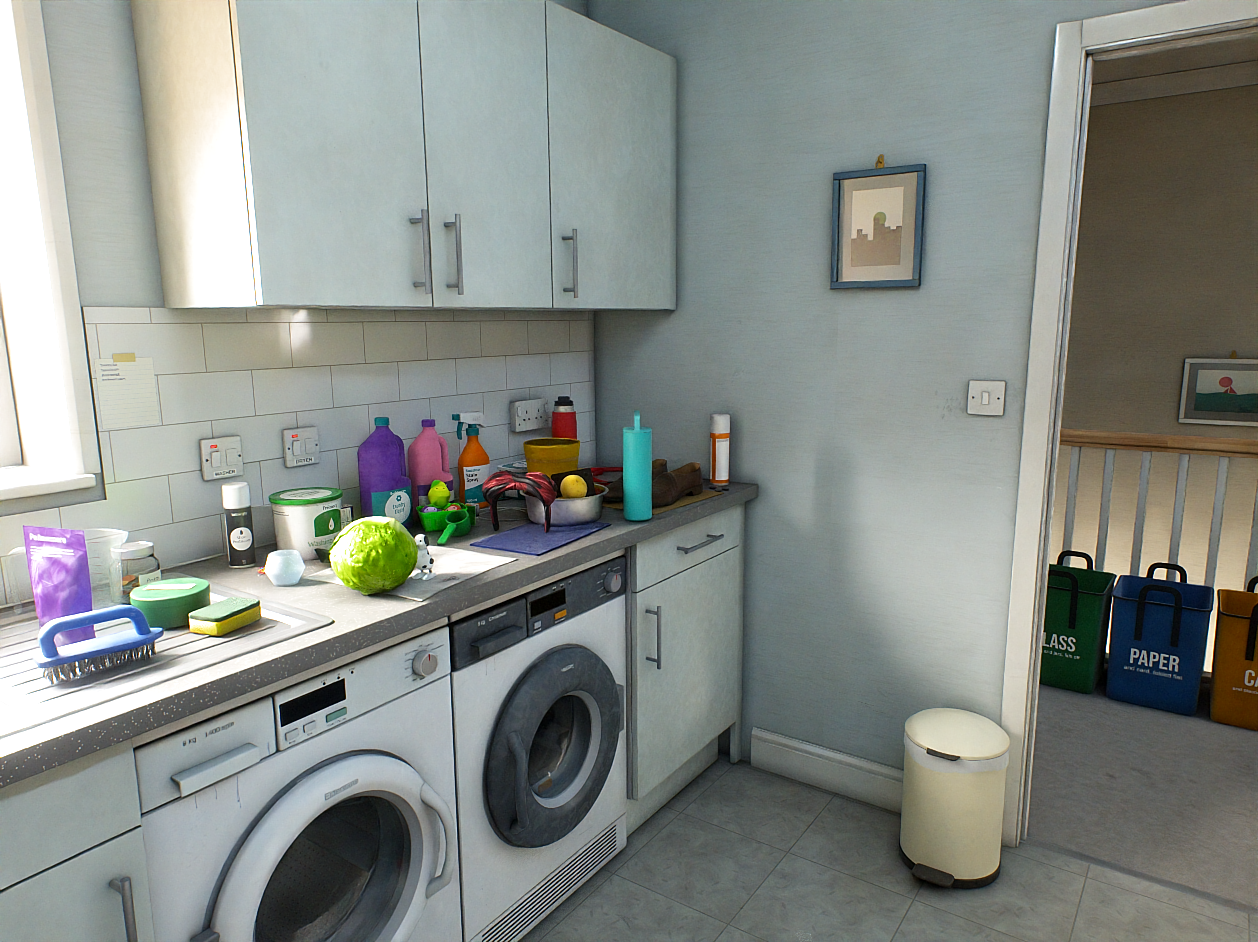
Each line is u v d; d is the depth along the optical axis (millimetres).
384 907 1624
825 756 2583
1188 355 4019
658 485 2314
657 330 2707
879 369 2326
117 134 1608
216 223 1561
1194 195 3914
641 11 2566
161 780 1228
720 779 2659
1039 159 2035
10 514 1526
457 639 1689
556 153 2123
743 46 2404
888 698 2459
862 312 2329
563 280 2193
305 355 1966
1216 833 2379
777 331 2477
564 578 1963
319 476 2028
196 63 1519
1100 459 4290
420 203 1790
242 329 1836
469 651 1720
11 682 1217
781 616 2614
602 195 2291
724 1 2415
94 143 1578
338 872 1791
